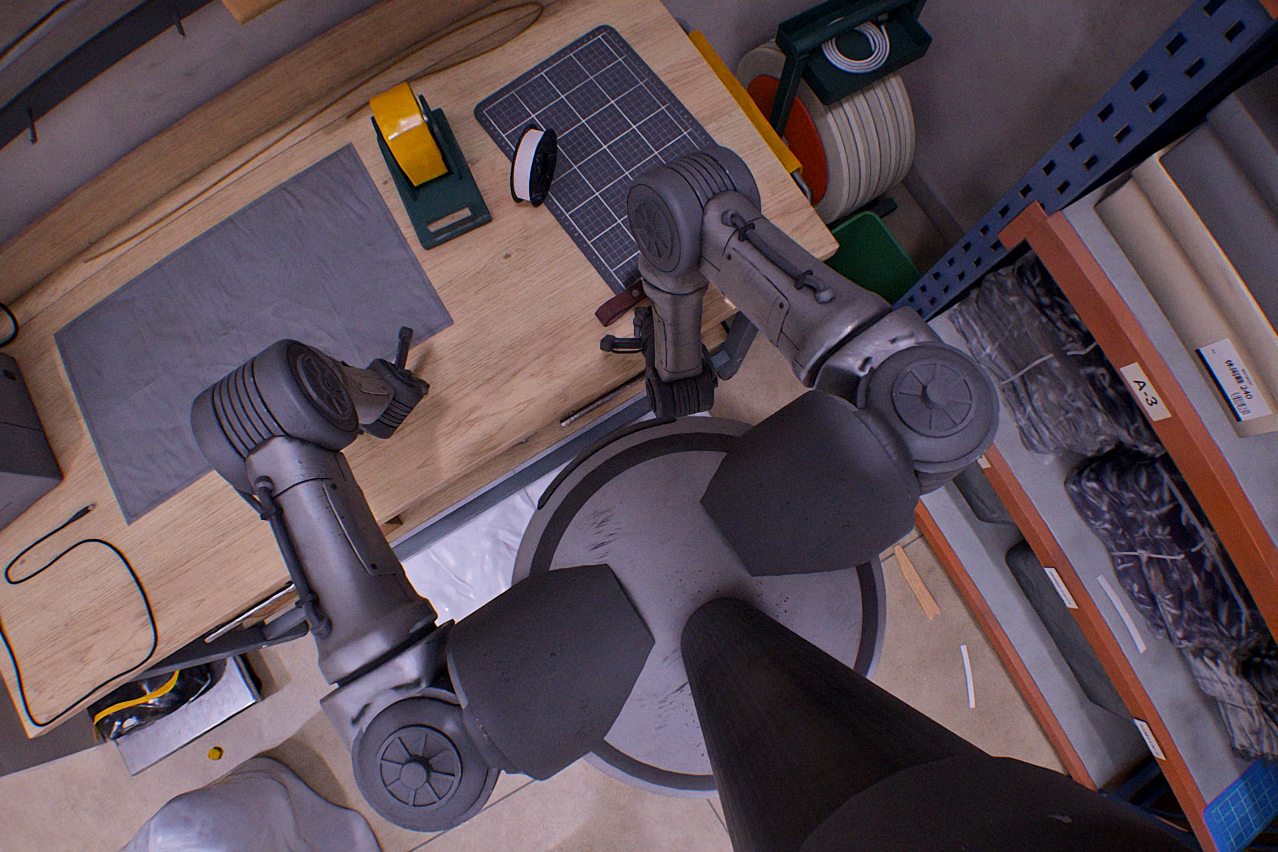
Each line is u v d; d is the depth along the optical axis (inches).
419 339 34.37
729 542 14.87
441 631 15.93
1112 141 22.54
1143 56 19.52
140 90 30.63
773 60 51.58
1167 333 26.98
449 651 15.92
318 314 34.63
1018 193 28.42
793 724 5.15
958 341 44.40
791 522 14.92
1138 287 27.28
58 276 35.20
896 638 62.55
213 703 58.50
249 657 62.55
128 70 29.25
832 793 3.78
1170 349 26.88
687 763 15.12
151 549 32.91
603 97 36.30
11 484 30.41
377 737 14.67
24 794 60.23
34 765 51.35
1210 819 39.44
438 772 14.51
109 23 26.52
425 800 14.48
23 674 31.91
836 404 15.88
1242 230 21.61
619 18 37.16
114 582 32.66
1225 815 39.44
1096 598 41.85
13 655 31.98
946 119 58.30
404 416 26.34
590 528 15.78
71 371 34.32
